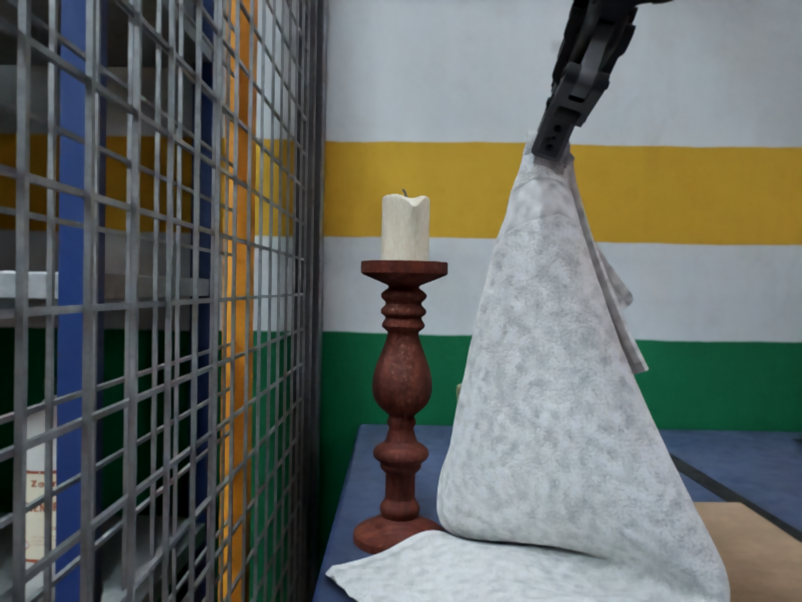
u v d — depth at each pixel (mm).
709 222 1011
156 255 495
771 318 1013
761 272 1012
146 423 1018
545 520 449
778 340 1013
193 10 1008
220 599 701
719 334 1013
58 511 588
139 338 1016
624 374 427
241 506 748
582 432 422
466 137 1010
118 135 1011
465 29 1007
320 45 959
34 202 1013
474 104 1009
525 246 461
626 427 410
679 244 1011
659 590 406
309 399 947
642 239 1011
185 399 1017
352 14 1007
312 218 943
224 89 1010
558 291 446
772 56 1006
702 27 1006
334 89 1009
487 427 471
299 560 939
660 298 1013
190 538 435
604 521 415
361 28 1008
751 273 1012
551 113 413
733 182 1010
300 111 883
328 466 1018
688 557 383
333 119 1010
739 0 1005
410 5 1007
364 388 1016
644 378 1015
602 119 1009
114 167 1012
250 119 580
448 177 1011
